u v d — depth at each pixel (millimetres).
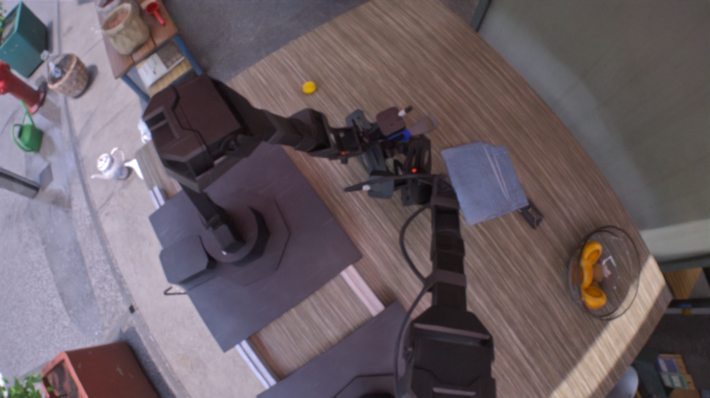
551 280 676
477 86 813
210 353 1379
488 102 800
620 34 544
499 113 791
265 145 736
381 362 609
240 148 307
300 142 454
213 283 655
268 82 823
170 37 1345
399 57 838
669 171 605
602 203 722
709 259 532
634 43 521
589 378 600
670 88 490
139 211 1571
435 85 813
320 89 813
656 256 774
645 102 585
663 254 738
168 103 281
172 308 1436
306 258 668
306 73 828
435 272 401
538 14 739
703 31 330
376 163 655
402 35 860
